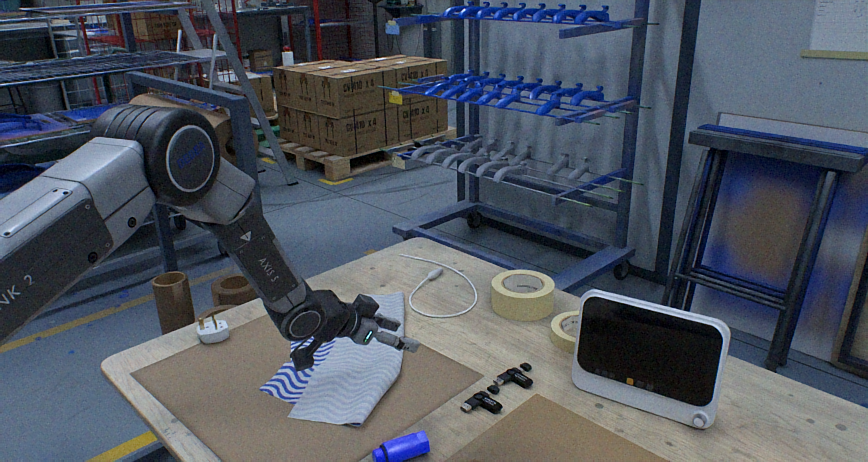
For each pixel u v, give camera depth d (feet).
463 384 3.400
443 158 16.016
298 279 2.391
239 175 2.036
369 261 4.830
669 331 2.999
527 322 3.960
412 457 2.877
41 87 20.257
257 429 3.107
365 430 3.087
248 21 26.227
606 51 9.196
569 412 3.122
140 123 1.713
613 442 2.922
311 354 2.824
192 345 3.825
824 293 7.604
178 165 1.737
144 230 12.159
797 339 7.888
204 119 1.817
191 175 1.783
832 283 7.529
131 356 3.734
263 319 4.081
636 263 9.808
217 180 1.948
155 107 1.779
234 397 3.348
